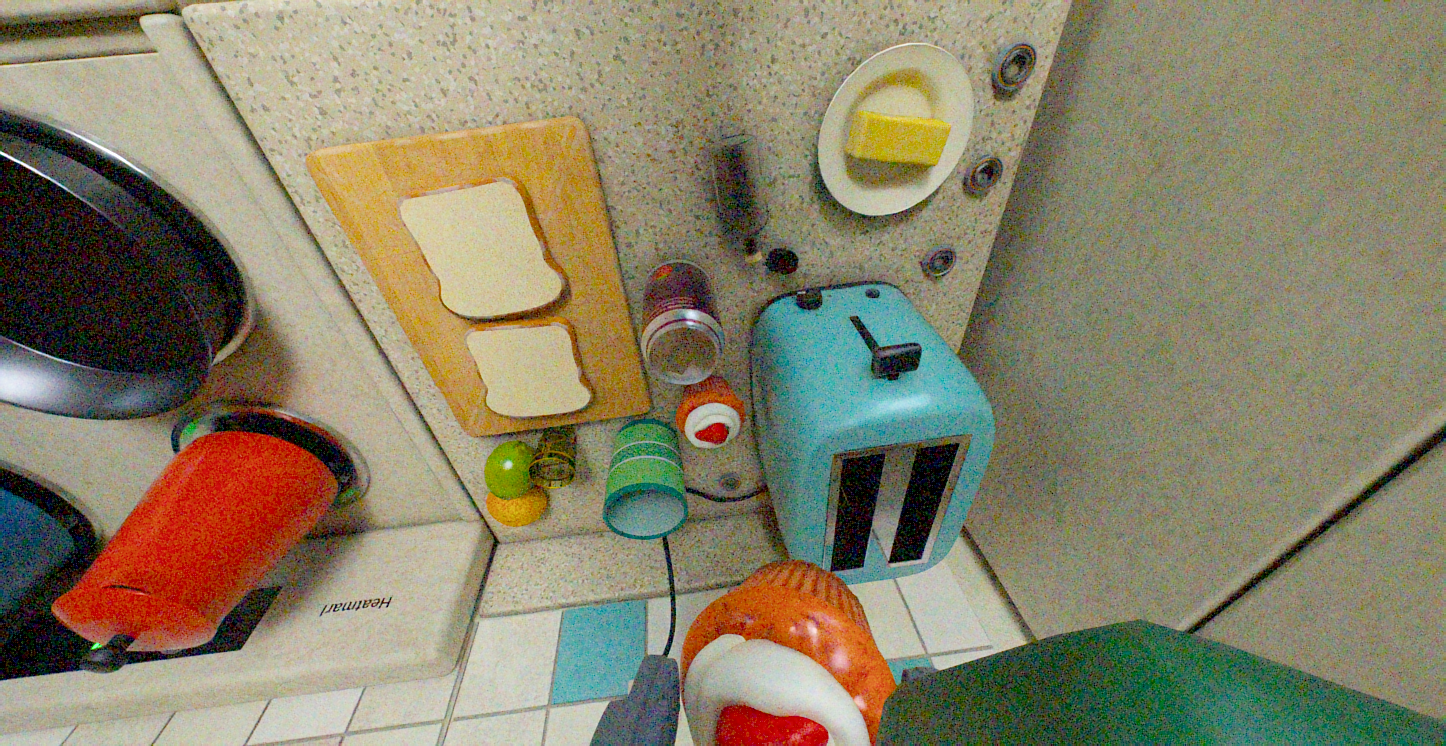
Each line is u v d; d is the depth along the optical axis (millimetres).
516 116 348
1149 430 353
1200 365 313
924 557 435
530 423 509
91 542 591
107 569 383
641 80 342
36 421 484
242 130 340
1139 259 346
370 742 493
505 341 429
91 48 313
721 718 139
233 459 463
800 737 129
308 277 406
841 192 386
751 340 475
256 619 541
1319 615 265
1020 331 477
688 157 377
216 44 307
